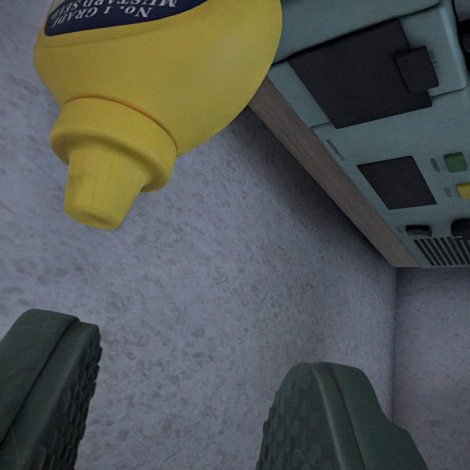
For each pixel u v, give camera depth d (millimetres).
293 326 461
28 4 239
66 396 54
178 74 135
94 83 133
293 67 244
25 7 237
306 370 74
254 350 396
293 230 477
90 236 260
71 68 134
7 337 58
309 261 504
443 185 344
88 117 131
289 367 447
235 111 157
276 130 406
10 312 218
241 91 151
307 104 277
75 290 249
